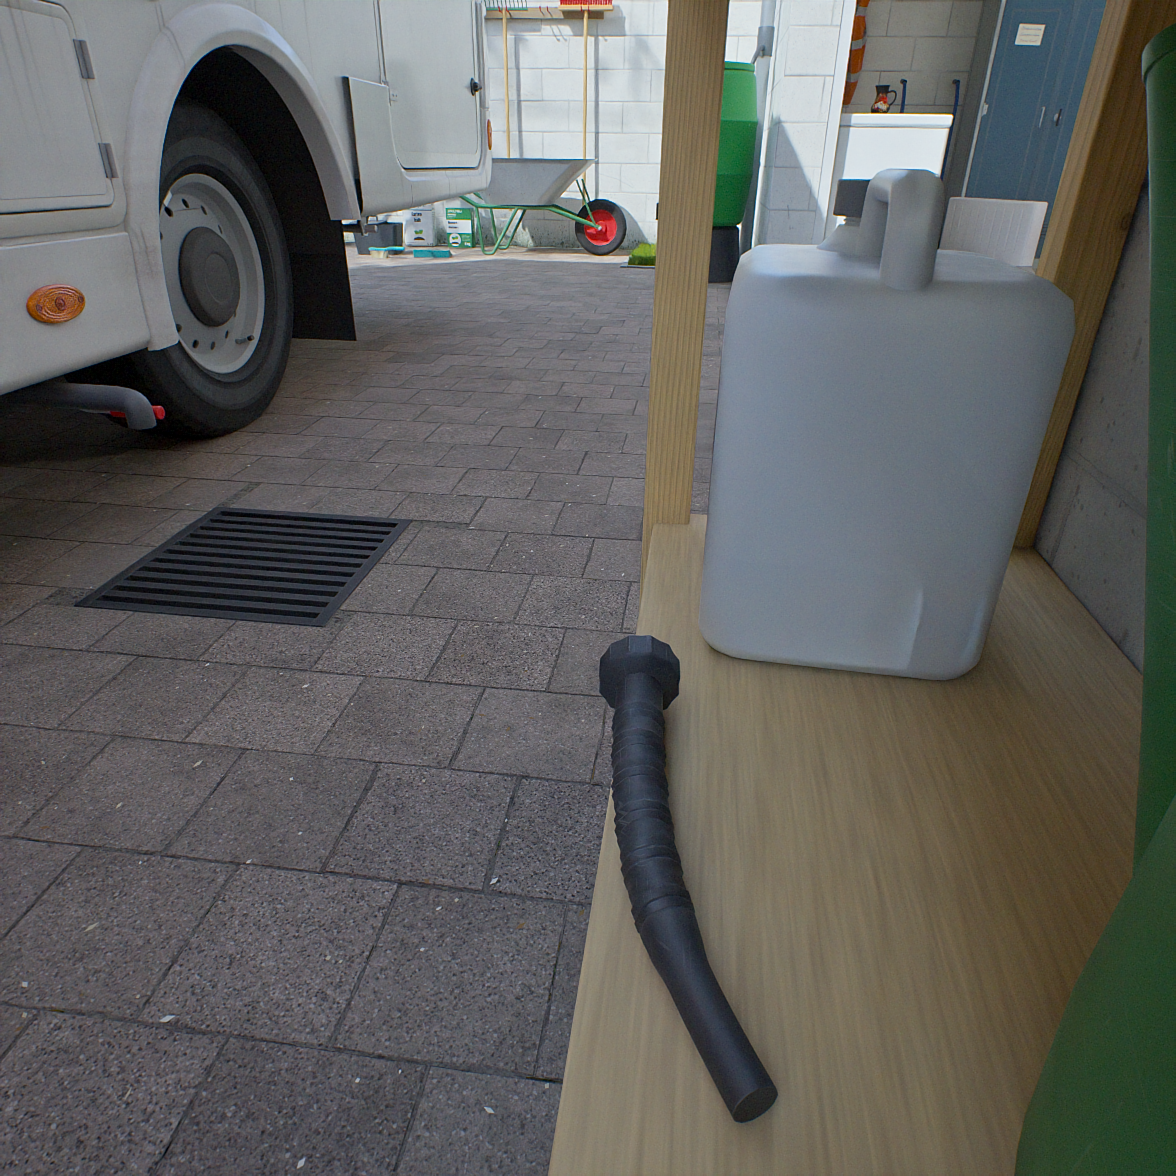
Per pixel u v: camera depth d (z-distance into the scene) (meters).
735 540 0.502
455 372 2.586
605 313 3.638
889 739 0.476
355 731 0.961
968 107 5.416
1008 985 0.334
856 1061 0.305
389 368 2.619
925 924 0.360
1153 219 0.334
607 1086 0.295
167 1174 0.541
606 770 0.907
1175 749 0.284
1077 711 0.504
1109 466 0.609
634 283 4.554
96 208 1.273
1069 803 0.431
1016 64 5.059
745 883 0.379
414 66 2.566
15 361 1.140
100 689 1.029
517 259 5.566
